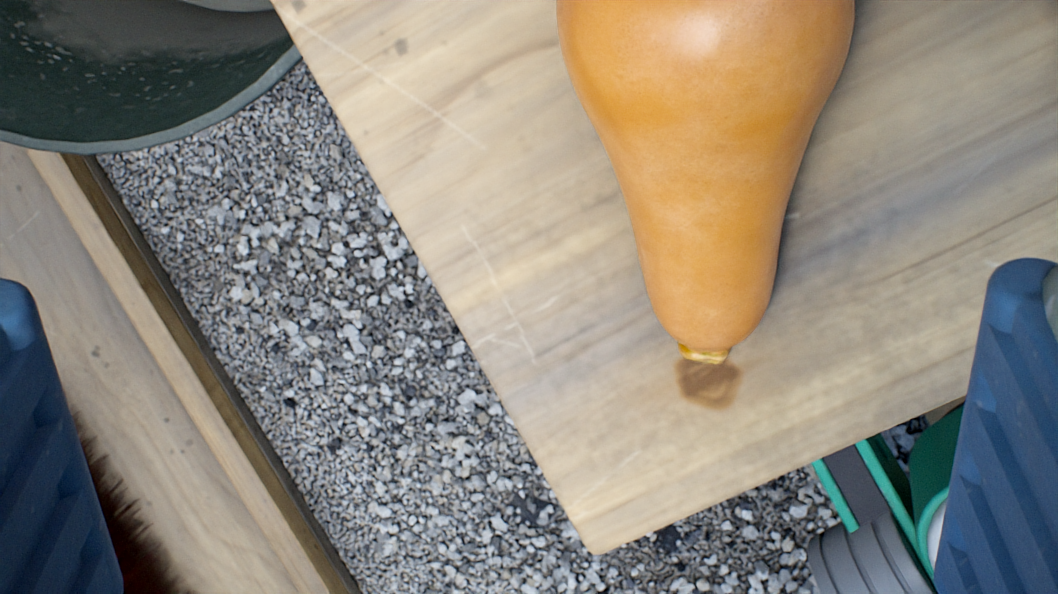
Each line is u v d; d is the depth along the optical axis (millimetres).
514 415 435
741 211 363
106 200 1297
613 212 412
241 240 1304
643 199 366
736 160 349
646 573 1337
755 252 375
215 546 1382
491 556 1359
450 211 420
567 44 349
